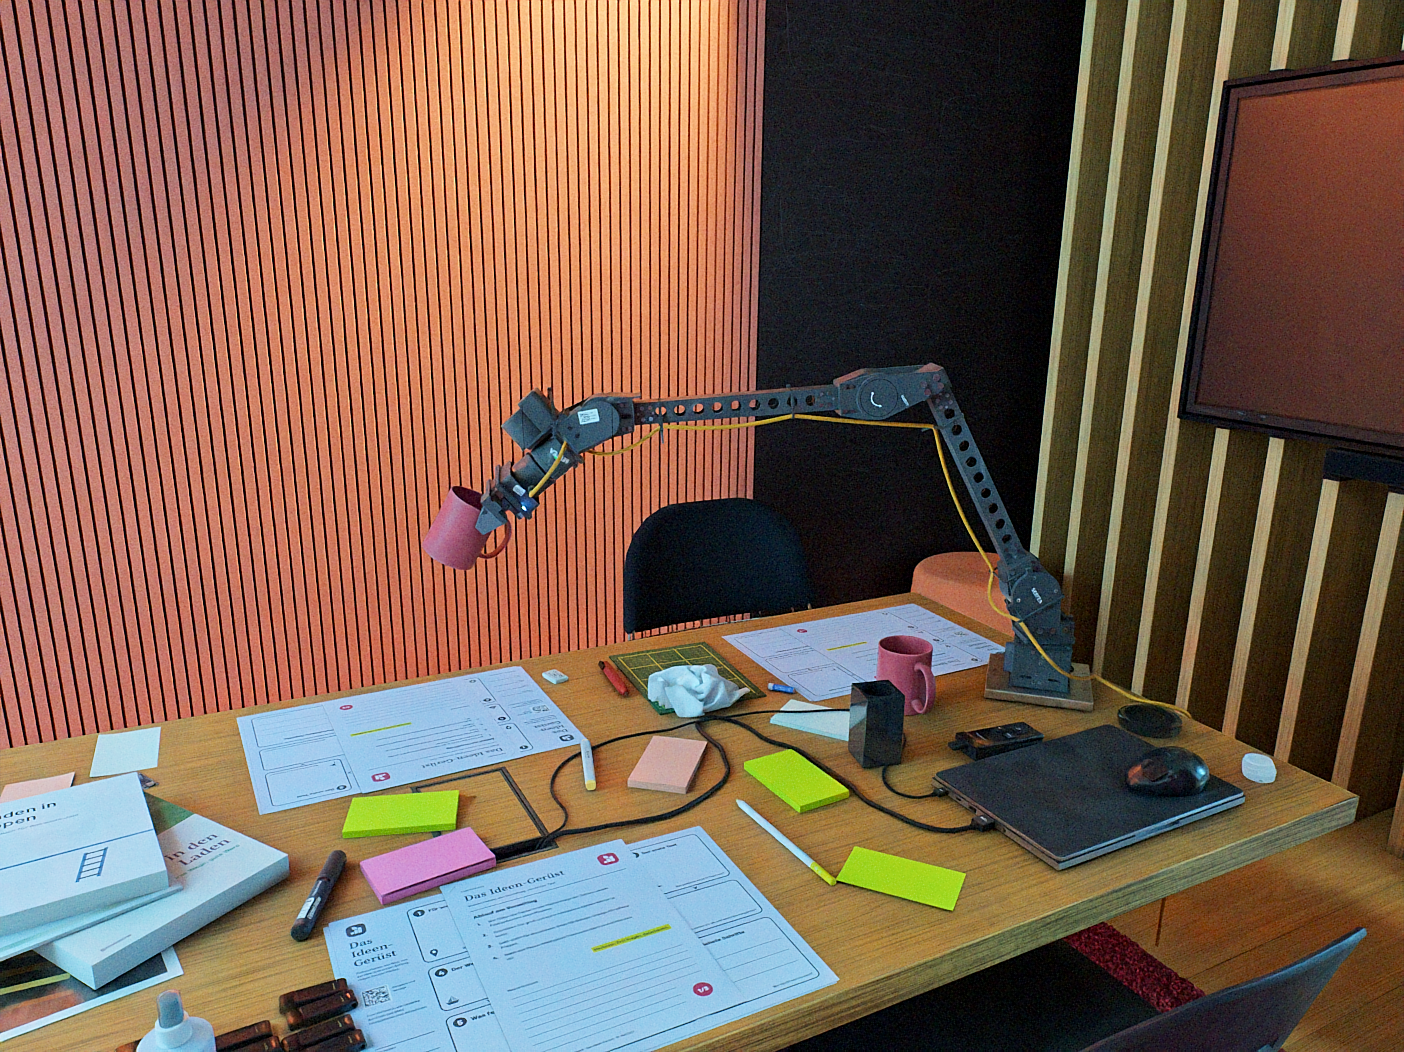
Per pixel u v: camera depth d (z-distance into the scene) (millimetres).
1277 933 2221
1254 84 2612
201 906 1022
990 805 1237
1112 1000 1329
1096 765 1338
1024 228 3266
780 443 3040
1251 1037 909
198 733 1436
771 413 1470
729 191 2764
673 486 2908
